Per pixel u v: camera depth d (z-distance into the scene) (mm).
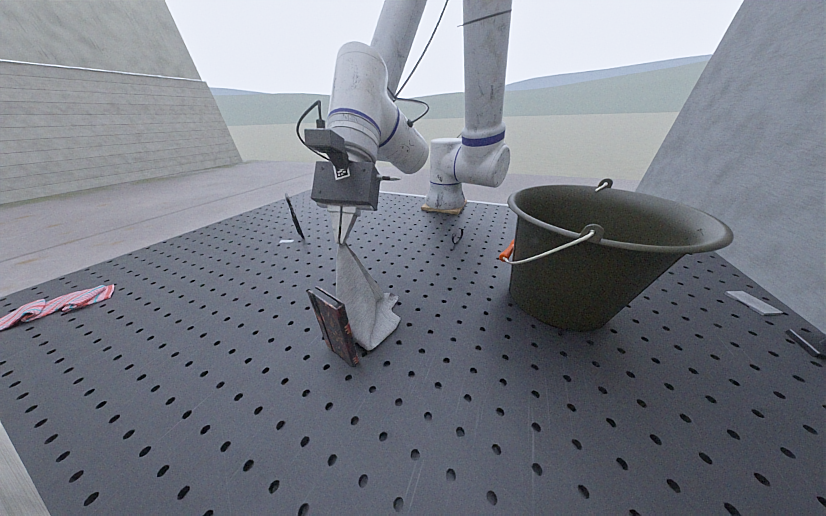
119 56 4853
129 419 336
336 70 376
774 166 1086
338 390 364
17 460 725
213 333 470
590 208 512
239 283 613
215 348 438
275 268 671
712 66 1590
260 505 257
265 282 614
